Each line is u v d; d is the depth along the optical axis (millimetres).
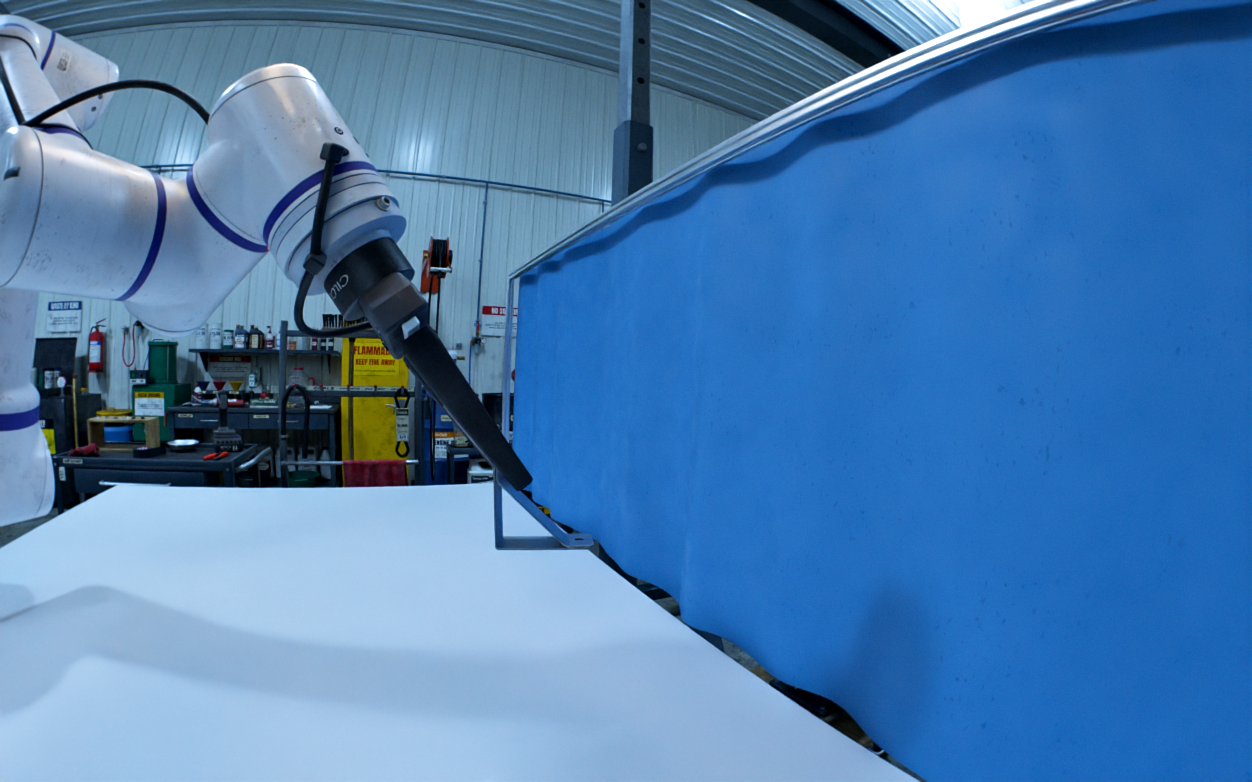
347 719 417
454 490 1474
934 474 385
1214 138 142
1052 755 234
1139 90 186
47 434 2499
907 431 422
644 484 863
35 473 431
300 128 271
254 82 255
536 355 1391
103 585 531
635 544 880
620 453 951
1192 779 119
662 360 825
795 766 382
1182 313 191
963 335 359
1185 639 167
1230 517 154
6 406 370
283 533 943
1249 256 137
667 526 818
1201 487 177
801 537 531
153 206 233
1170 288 198
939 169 367
